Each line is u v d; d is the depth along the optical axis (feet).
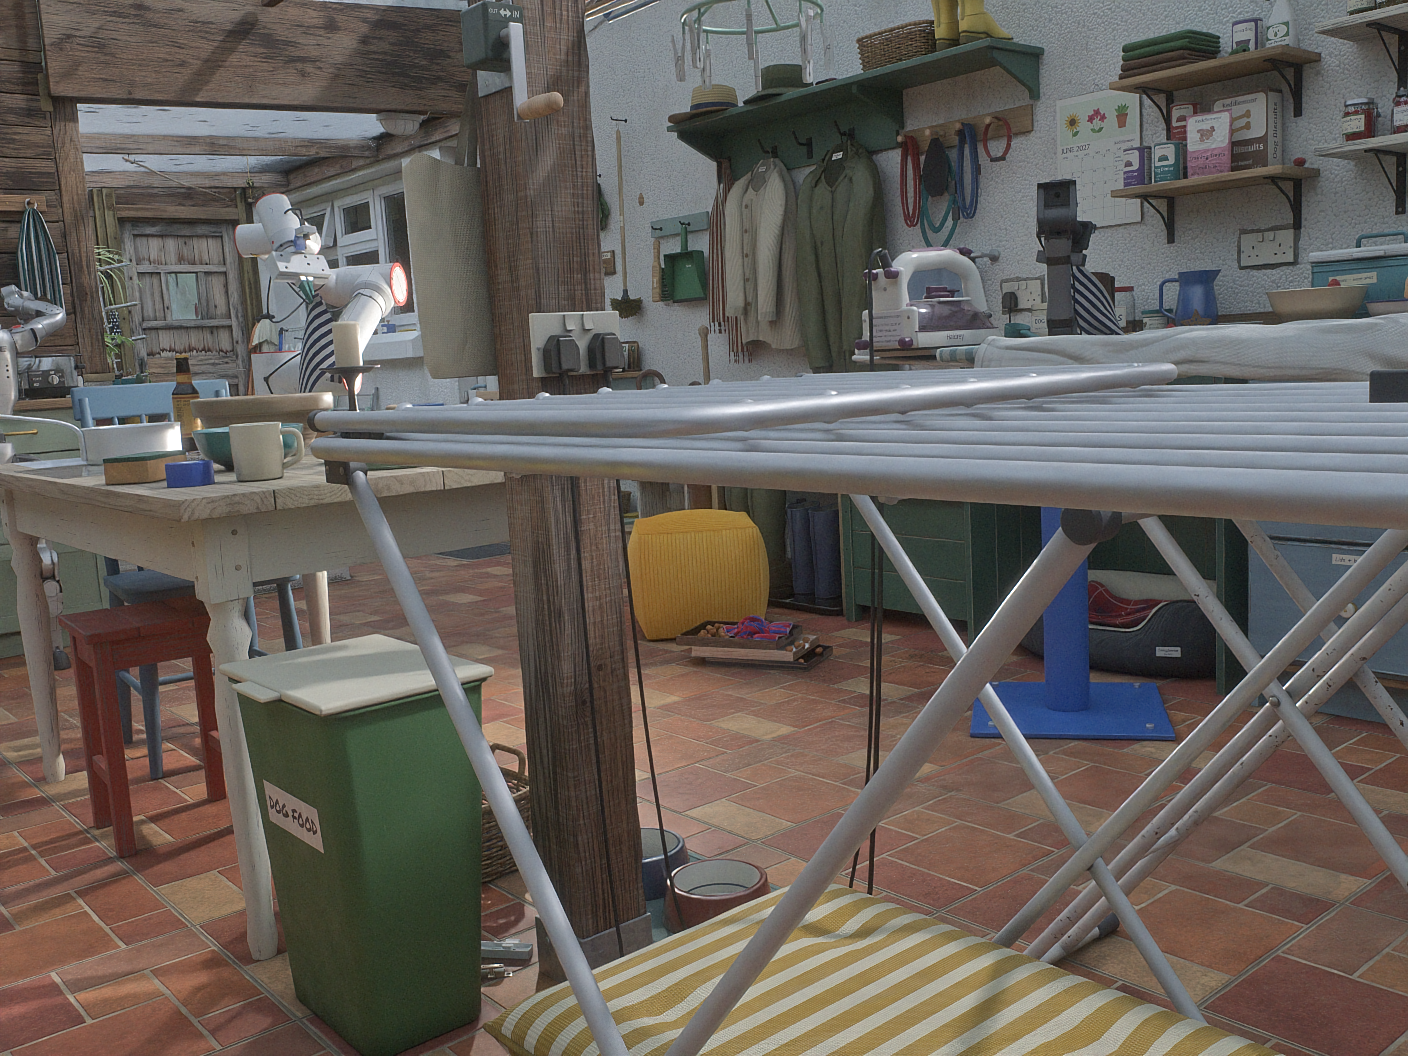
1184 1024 3.158
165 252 27.626
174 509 6.138
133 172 24.587
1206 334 4.408
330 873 5.614
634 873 6.312
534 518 5.966
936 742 1.959
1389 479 1.256
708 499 16.215
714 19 16.434
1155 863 5.799
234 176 25.823
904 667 12.066
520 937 6.863
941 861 7.542
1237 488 1.365
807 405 2.397
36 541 9.833
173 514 6.160
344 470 3.194
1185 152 11.554
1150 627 11.165
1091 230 10.779
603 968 3.650
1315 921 6.541
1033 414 2.640
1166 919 6.642
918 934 3.703
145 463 7.174
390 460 2.872
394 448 2.846
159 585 10.054
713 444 2.374
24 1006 6.411
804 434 2.509
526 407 2.903
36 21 15.900
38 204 15.989
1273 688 4.695
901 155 14.145
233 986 6.496
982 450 1.908
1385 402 2.436
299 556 6.744
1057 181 9.599
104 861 8.316
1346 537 9.426
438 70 19.310
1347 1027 5.538
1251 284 11.562
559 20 5.706
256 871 6.700
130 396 10.916
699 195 17.101
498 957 6.642
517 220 5.745
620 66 18.012
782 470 1.897
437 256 5.899
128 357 27.020
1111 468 1.491
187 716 11.786
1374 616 4.472
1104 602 12.324
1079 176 12.690
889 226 14.680
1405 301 8.986
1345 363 4.034
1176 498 1.419
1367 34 10.344
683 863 7.377
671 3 17.021
